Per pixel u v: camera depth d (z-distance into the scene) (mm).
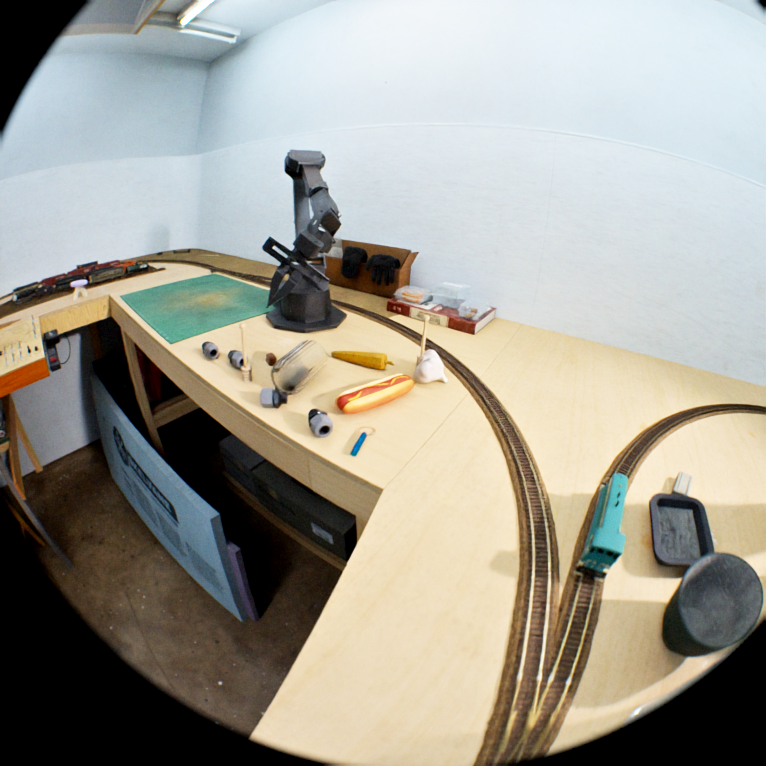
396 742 93
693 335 789
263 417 486
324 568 1130
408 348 794
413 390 622
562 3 707
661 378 729
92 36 595
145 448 840
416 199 1099
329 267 1231
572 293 945
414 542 314
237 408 513
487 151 954
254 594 918
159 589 746
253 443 519
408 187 1101
